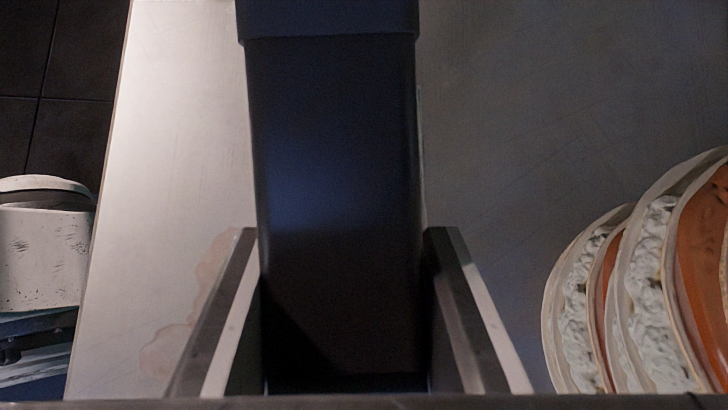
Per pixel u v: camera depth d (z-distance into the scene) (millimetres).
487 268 273
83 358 257
